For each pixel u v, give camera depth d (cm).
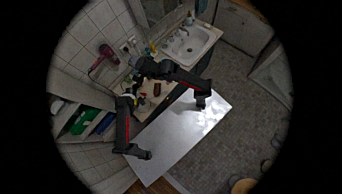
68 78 63.3
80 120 71.0
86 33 60.9
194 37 130.1
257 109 165.5
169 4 77.6
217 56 203.2
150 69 41.1
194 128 88.1
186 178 149.9
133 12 75.1
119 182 74.9
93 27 61.9
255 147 149.3
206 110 91.2
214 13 178.4
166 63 40.6
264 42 149.0
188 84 47.3
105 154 91.8
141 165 84.3
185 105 94.7
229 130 162.4
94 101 70.0
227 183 139.9
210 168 150.0
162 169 81.7
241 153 150.1
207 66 184.7
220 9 159.7
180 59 109.2
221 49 206.9
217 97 93.2
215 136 162.7
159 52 117.0
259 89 174.4
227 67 194.0
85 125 75.3
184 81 44.8
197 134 86.4
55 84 44.4
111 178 71.2
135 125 139.7
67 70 64.9
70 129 70.0
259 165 140.0
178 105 95.4
